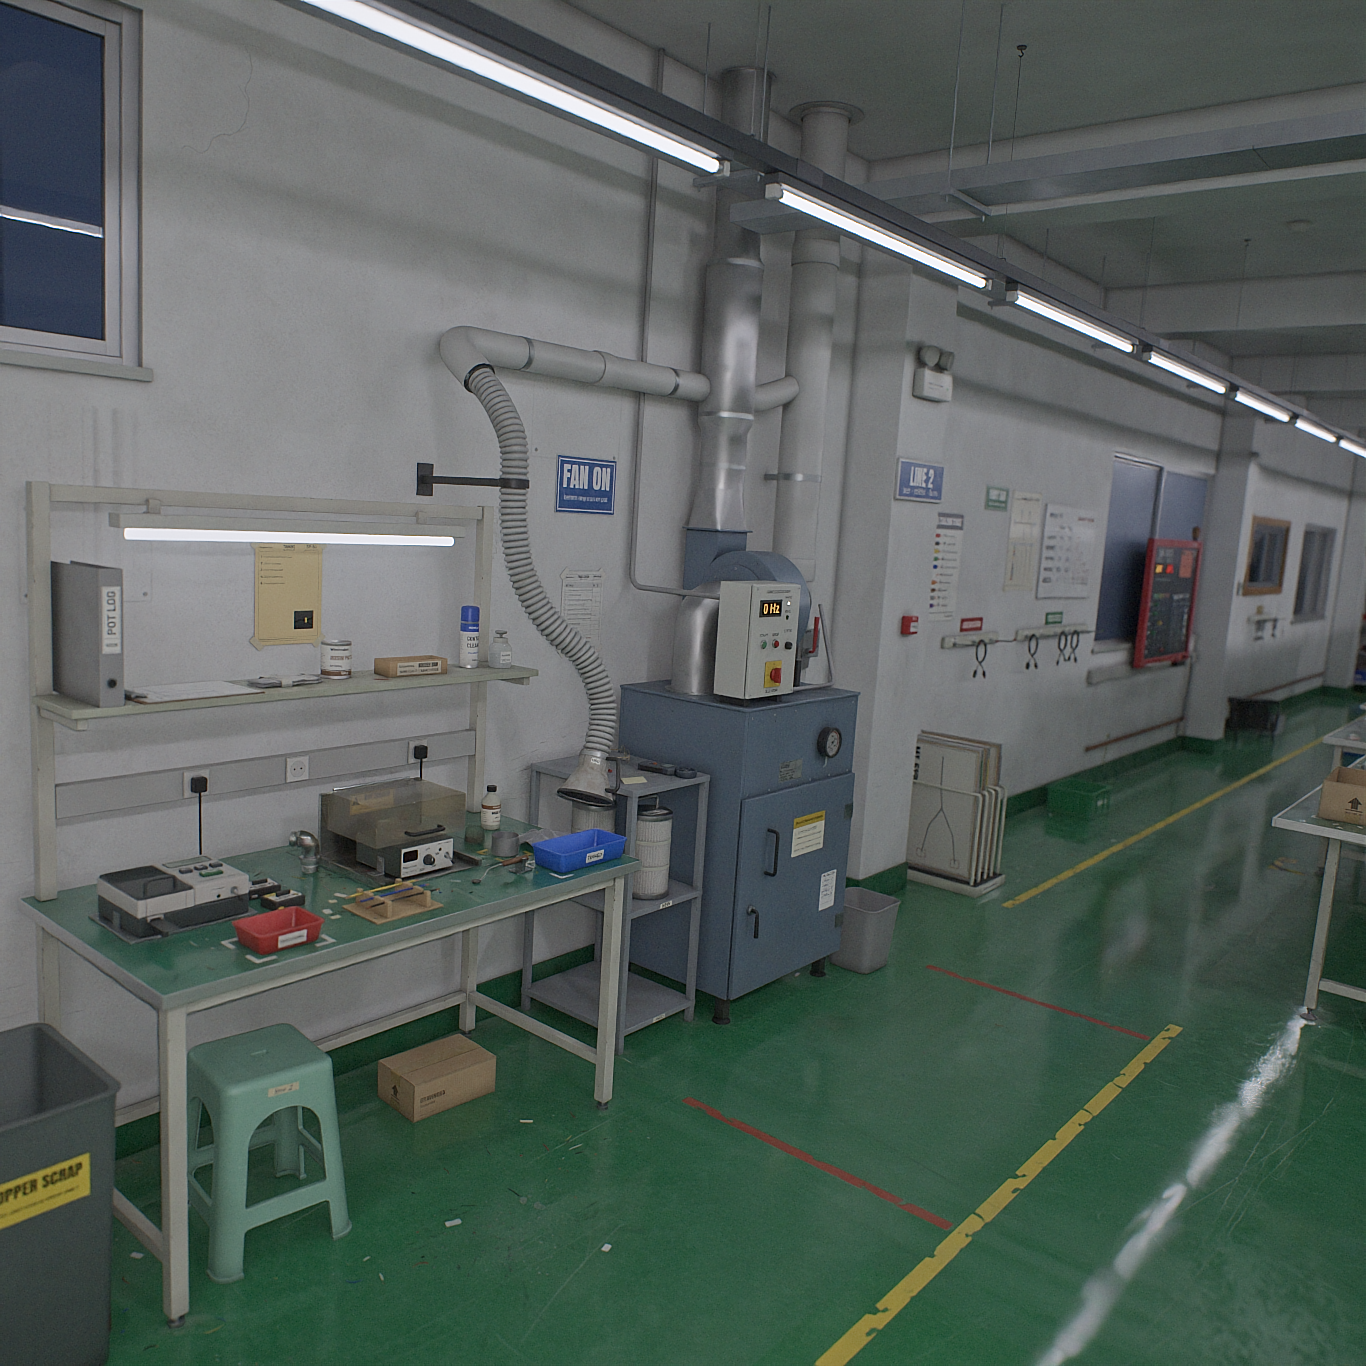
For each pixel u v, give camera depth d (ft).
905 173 16.510
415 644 11.821
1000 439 21.502
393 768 11.830
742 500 14.566
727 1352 8.209
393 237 10.931
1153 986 15.497
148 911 8.369
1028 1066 12.946
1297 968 16.472
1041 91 13.711
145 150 9.078
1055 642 24.969
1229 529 32.176
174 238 9.355
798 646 15.720
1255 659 38.822
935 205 11.803
